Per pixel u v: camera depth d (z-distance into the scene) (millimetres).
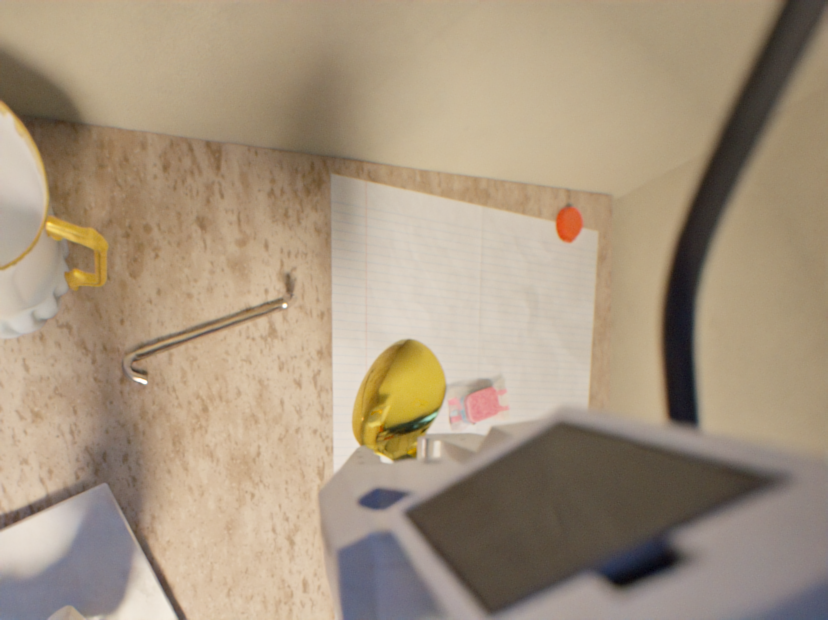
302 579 327
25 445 256
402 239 326
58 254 207
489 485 55
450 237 340
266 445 307
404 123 278
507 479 54
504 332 368
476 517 52
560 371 394
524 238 365
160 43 208
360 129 279
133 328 269
